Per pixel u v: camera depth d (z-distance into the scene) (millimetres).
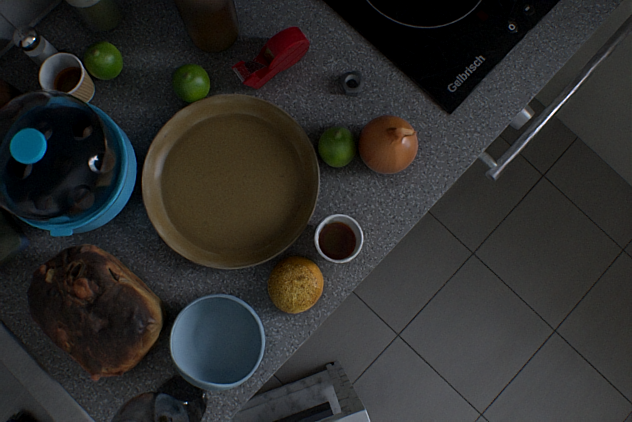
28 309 765
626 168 1694
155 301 723
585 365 1660
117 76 817
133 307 681
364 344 1657
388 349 1657
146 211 758
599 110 1583
